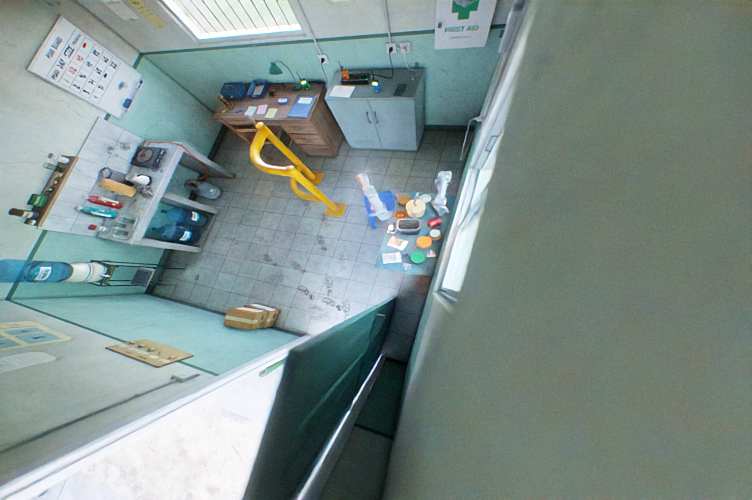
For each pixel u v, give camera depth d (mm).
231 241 3127
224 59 2343
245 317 2381
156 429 2782
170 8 1942
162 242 2698
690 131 92
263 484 530
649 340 84
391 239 1904
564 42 290
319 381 747
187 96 2969
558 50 306
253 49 2165
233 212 3223
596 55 193
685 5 114
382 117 2294
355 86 2130
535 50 465
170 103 2824
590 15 232
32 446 841
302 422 704
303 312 2699
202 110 3179
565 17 319
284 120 2390
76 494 2826
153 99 2665
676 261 83
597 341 107
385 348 2425
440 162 2730
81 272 2269
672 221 89
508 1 1471
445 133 2795
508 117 554
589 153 160
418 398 675
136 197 2522
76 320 1939
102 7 2021
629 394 86
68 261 2391
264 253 2978
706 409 64
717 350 65
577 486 95
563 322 135
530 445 132
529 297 184
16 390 1084
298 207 3016
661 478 69
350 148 3037
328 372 818
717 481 58
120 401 1114
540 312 162
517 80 585
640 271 96
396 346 2406
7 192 1950
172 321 2313
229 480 2479
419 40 1809
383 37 1837
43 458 795
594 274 121
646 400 79
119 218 2509
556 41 329
